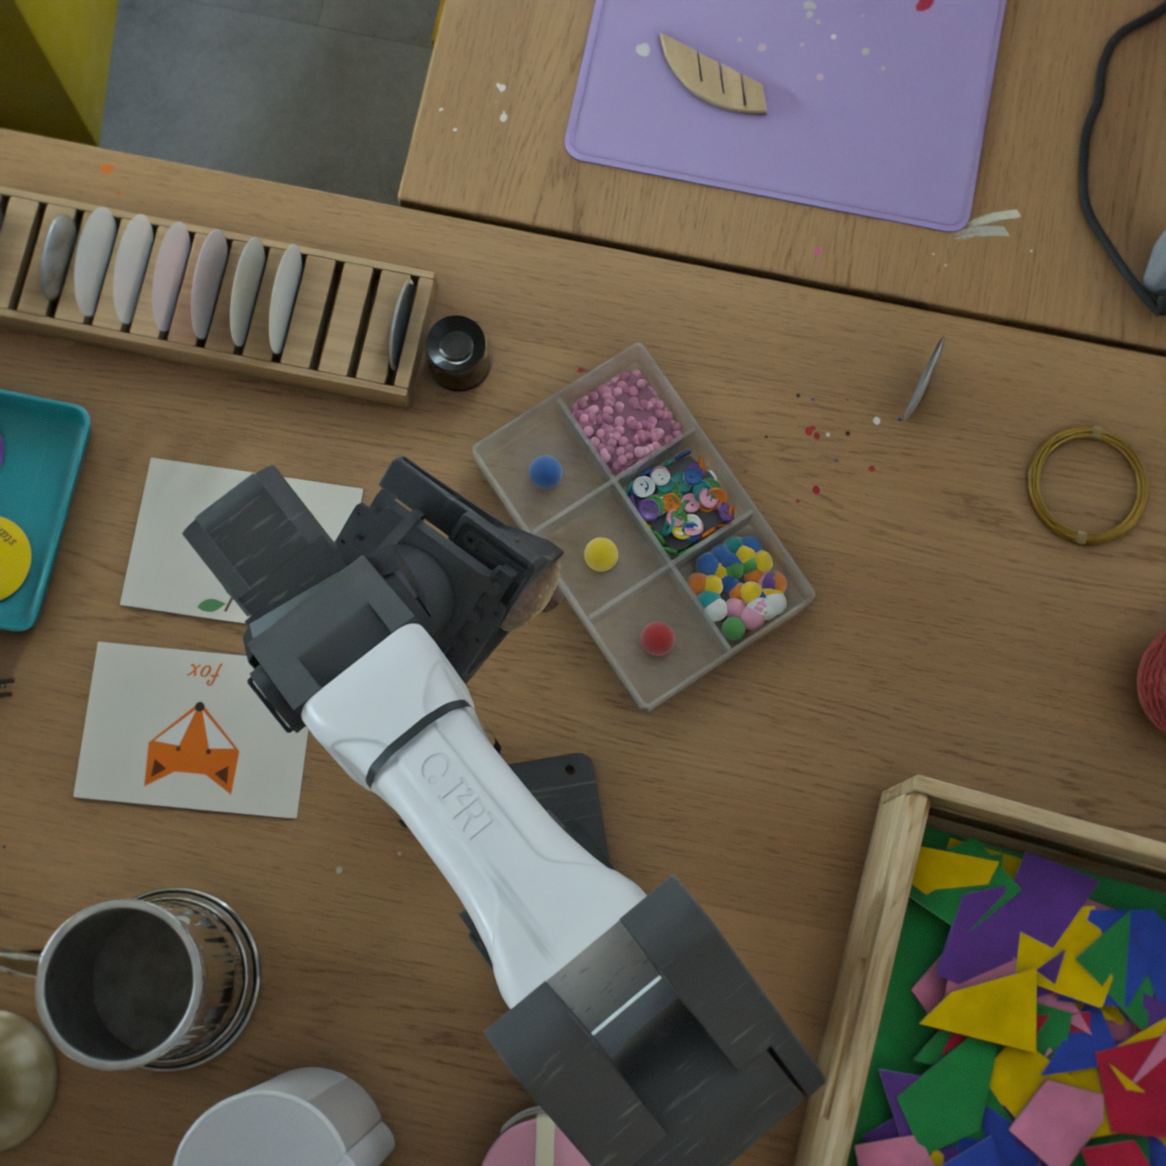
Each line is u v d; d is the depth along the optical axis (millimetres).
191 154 2072
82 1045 908
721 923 1025
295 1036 1008
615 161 1126
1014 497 1083
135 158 1123
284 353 1069
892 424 1092
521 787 666
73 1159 992
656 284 1110
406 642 718
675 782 1042
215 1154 845
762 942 1023
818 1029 1013
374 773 687
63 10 1697
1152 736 1053
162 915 903
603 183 1124
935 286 1113
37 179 1119
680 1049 641
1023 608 1068
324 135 2080
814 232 1119
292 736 1043
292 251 1054
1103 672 1060
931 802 965
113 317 1073
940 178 1127
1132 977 958
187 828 1032
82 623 1058
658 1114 631
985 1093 944
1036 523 1080
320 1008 1011
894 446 1089
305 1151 846
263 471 814
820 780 1044
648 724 1050
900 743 1049
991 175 1130
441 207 1121
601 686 1054
